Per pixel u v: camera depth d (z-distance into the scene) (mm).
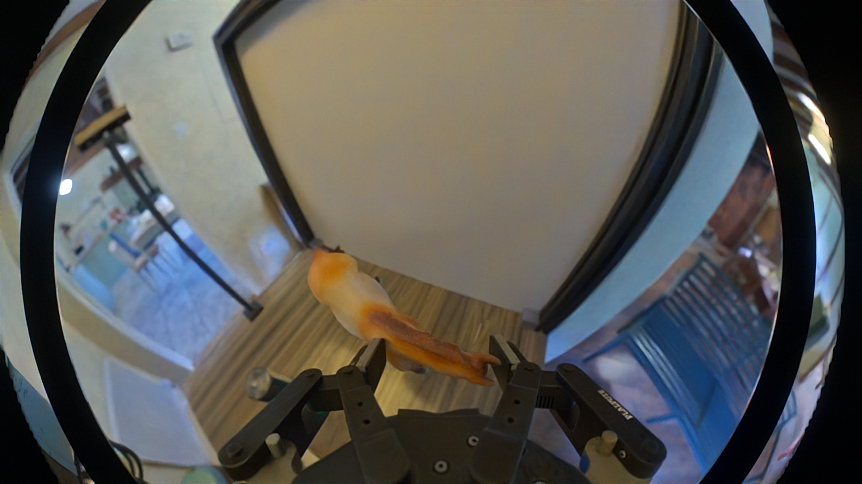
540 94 183
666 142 117
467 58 189
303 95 313
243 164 1177
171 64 490
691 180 169
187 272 1839
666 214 223
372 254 603
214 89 794
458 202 345
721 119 91
